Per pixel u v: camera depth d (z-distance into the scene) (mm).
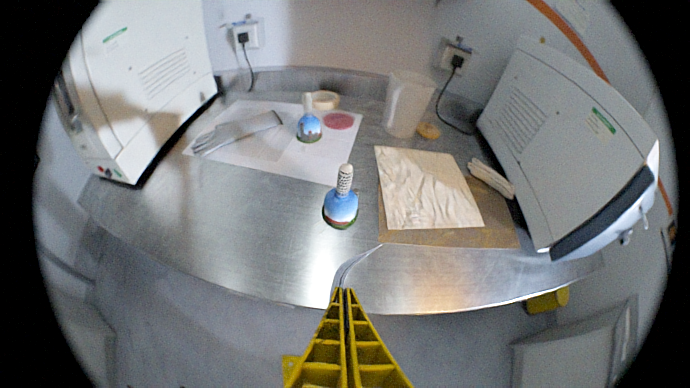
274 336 843
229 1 310
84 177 471
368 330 81
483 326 966
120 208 237
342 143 433
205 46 369
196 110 482
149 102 254
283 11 384
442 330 957
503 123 441
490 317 1004
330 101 505
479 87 545
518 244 328
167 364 499
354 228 313
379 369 55
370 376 57
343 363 56
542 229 292
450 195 379
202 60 388
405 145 463
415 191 372
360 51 509
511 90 387
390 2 361
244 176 345
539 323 932
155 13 120
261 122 435
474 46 425
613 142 107
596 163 155
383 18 408
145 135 274
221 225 279
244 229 283
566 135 227
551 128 268
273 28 430
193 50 329
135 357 378
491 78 502
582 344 289
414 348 887
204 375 569
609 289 400
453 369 793
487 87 535
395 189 368
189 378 511
